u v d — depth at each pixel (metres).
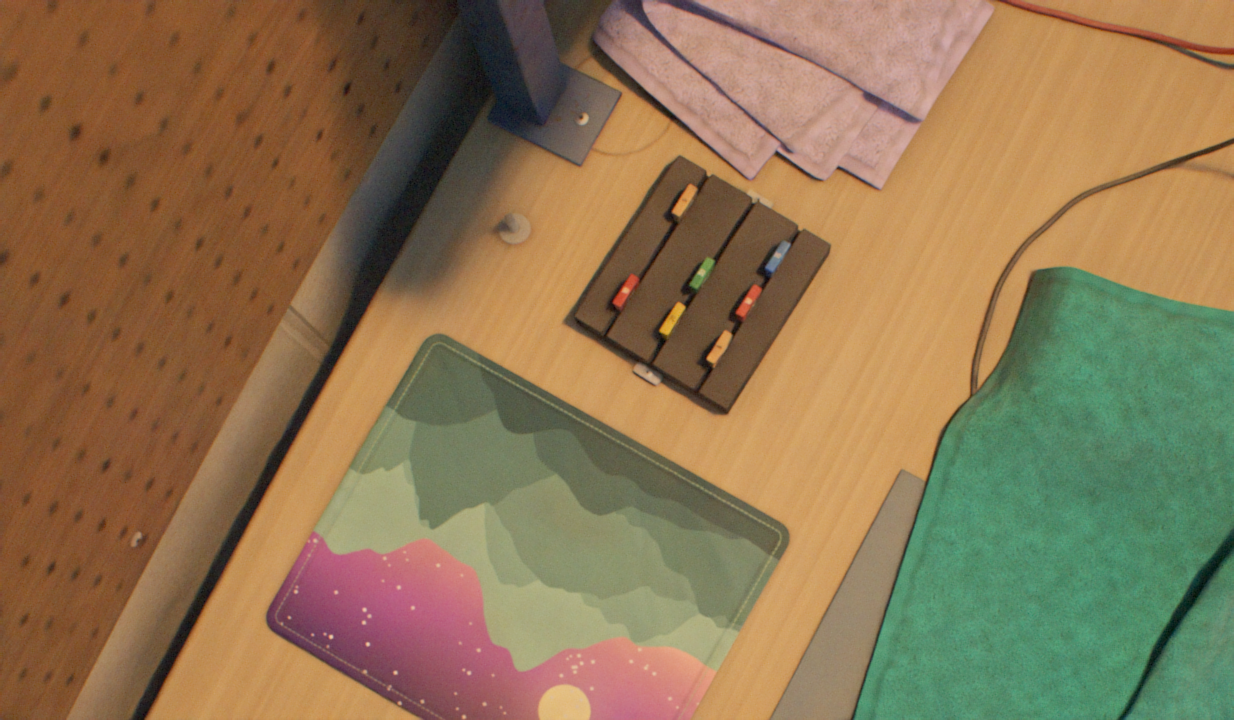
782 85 0.865
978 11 0.882
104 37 0.509
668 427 0.877
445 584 0.869
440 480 0.873
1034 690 0.859
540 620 0.868
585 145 0.884
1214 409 0.823
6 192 0.502
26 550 0.637
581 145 0.884
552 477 0.873
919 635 0.862
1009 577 0.863
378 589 0.869
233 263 0.689
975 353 0.877
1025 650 0.860
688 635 0.867
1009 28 0.892
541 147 0.887
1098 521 0.862
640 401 0.878
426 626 0.868
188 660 0.870
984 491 0.866
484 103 0.953
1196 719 0.851
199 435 0.746
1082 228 0.884
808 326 0.881
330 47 0.670
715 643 0.866
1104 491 0.856
